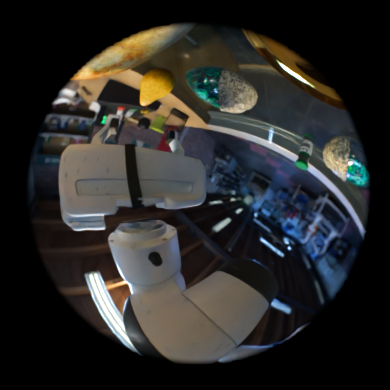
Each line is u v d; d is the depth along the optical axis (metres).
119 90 0.125
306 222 2.366
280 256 2.758
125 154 0.077
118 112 0.243
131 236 0.072
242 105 0.113
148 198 0.084
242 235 3.713
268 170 3.319
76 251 0.490
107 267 0.786
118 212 1.866
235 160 4.776
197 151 3.337
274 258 2.839
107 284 0.506
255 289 0.054
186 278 1.337
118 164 0.075
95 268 0.625
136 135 1.674
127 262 0.059
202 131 2.933
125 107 0.205
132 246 0.066
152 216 2.257
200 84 0.100
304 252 3.893
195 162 0.144
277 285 0.056
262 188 5.148
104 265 0.776
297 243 5.557
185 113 0.307
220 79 0.079
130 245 0.066
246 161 4.198
